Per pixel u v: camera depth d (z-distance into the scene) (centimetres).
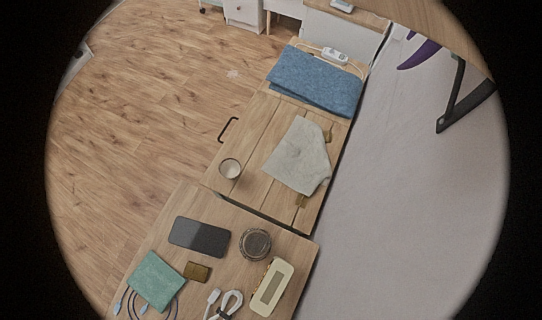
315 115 83.0
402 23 8.4
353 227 39.6
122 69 143.4
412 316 16.0
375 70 87.4
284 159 74.8
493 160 14.5
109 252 98.7
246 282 46.6
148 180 114.8
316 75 84.7
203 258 47.7
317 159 74.7
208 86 142.0
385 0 7.8
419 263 18.7
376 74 81.6
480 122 17.5
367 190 41.0
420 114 31.6
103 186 111.1
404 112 38.5
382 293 21.9
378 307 21.3
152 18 167.8
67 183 109.2
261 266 48.1
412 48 47.6
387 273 22.9
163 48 153.5
